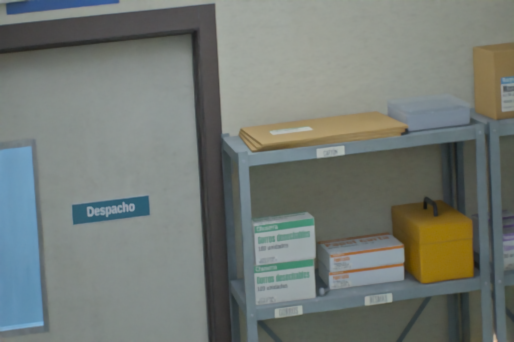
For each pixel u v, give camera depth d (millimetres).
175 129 5666
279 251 5233
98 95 5604
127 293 5694
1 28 5404
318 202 5680
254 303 5189
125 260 5681
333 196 5688
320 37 5621
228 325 5652
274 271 5239
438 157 5744
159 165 5669
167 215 5692
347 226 5708
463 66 5727
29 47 5439
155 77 5635
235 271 5625
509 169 5798
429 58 5701
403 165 5723
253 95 5598
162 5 5508
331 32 5626
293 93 5623
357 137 5218
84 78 5589
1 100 5545
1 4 5408
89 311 5676
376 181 5711
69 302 5659
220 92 5575
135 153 5649
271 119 5618
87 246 5651
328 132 5259
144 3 5496
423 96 5711
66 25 5443
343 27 5632
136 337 5716
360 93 5668
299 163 5653
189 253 5721
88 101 5600
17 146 5569
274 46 5594
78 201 5629
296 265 5247
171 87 5649
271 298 5246
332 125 5406
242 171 5138
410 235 5425
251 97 5597
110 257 5670
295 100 5627
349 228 5710
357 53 5651
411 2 5668
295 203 5665
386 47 5668
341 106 5660
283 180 5648
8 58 5535
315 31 5615
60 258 5638
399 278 5391
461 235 5322
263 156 5150
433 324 5805
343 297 5247
